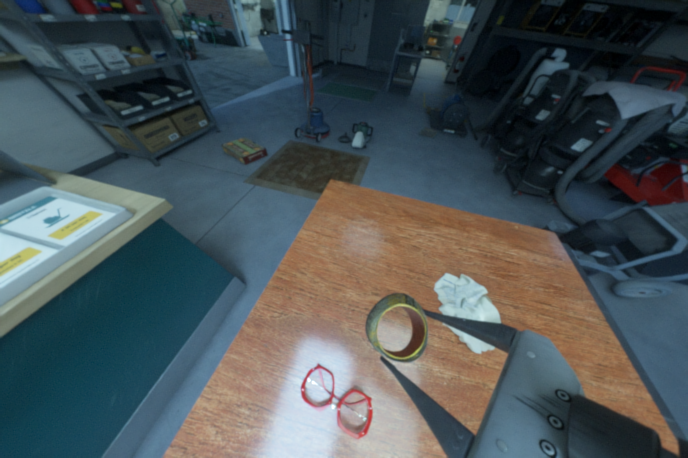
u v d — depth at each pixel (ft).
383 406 1.212
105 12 4.549
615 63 13.531
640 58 13.192
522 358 0.542
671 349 4.045
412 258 1.972
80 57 4.303
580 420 0.376
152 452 2.520
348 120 10.458
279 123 9.382
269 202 5.755
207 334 3.255
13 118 4.429
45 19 3.735
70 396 1.668
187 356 2.935
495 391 0.519
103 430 2.030
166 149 6.462
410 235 2.175
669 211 4.033
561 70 6.865
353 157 7.812
